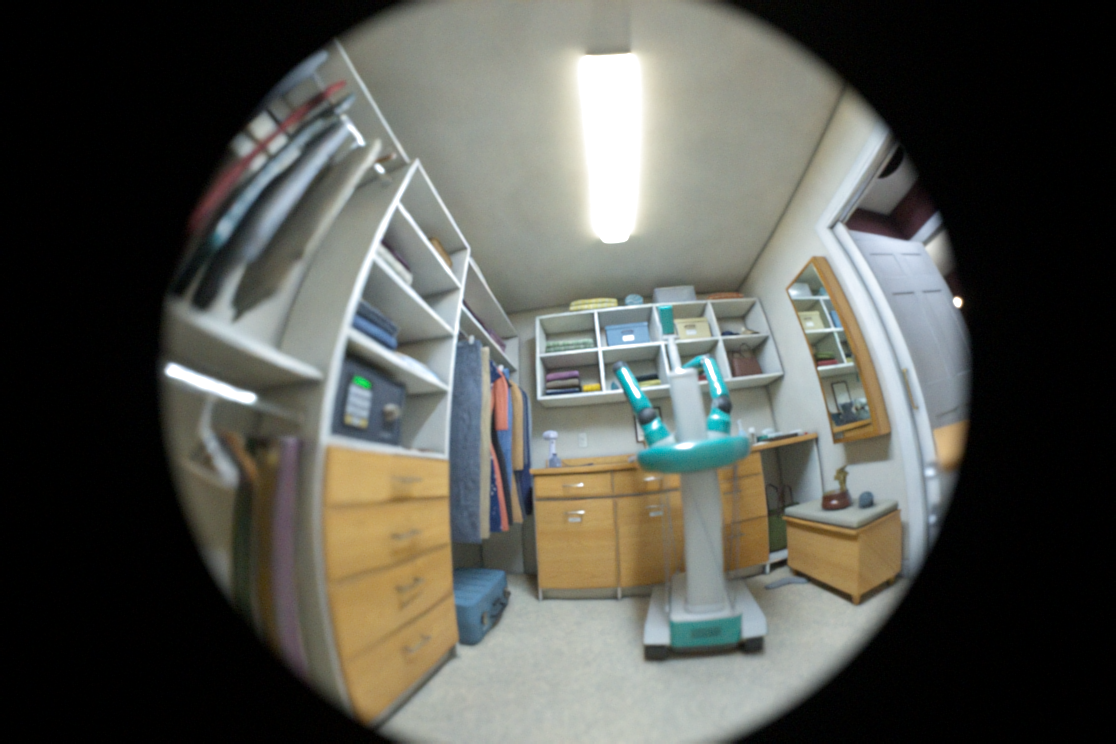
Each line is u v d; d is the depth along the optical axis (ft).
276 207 0.999
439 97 2.784
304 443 1.636
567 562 4.839
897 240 3.563
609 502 5.148
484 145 3.757
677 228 5.784
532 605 4.453
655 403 7.395
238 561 1.120
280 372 1.654
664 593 3.691
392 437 2.800
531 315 8.929
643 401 4.556
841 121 2.252
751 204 4.845
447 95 2.783
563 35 2.106
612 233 5.736
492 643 3.044
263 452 1.772
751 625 2.207
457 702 1.680
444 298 4.574
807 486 4.911
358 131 2.329
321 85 1.364
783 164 3.703
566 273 7.352
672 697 1.684
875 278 2.915
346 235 2.636
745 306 7.240
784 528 4.586
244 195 0.774
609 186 4.557
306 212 1.522
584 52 2.357
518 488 5.856
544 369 7.837
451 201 4.802
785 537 4.502
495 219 5.413
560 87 2.892
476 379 4.521
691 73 2.498
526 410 6.728
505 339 8.635
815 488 4.608
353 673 1.103
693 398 3.595
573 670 2.427
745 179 4.260
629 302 7.531
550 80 2.775
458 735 1.197
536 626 3.636
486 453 4.455
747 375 6.503
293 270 2.396
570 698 1.884
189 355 1.101
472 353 4.710
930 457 1.925
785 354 5.975
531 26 1.955
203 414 1.273
